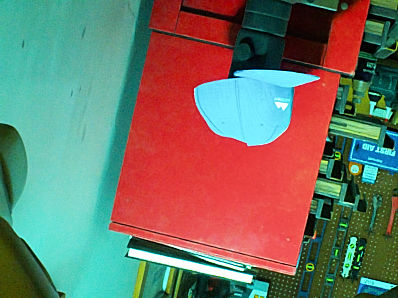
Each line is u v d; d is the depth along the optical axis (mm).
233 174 2323
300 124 2298
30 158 1745
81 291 2429
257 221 2322
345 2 2260
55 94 1807
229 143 2320
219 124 2024
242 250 2330
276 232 2319
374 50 2705
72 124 1978
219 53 2310
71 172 2061
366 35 2305
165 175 2341
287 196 2311
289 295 5977
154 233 2352
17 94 1589
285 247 2318
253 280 5902
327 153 2375
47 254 2018
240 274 2397
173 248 2436
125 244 2885
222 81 1988
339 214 5915
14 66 1541
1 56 1471
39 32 1625
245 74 1974
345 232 5871
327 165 2331
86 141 2127
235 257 2333
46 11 1635
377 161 5776
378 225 5892
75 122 1998
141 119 2340
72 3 1774
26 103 1648
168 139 2336
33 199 1824
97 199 2370
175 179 2339
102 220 2484
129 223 2358
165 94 2330
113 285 2845
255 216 2322
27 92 1639
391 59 5125
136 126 2343
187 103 2326
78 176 2129
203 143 2327
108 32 2091
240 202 2324
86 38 1928
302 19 2296
